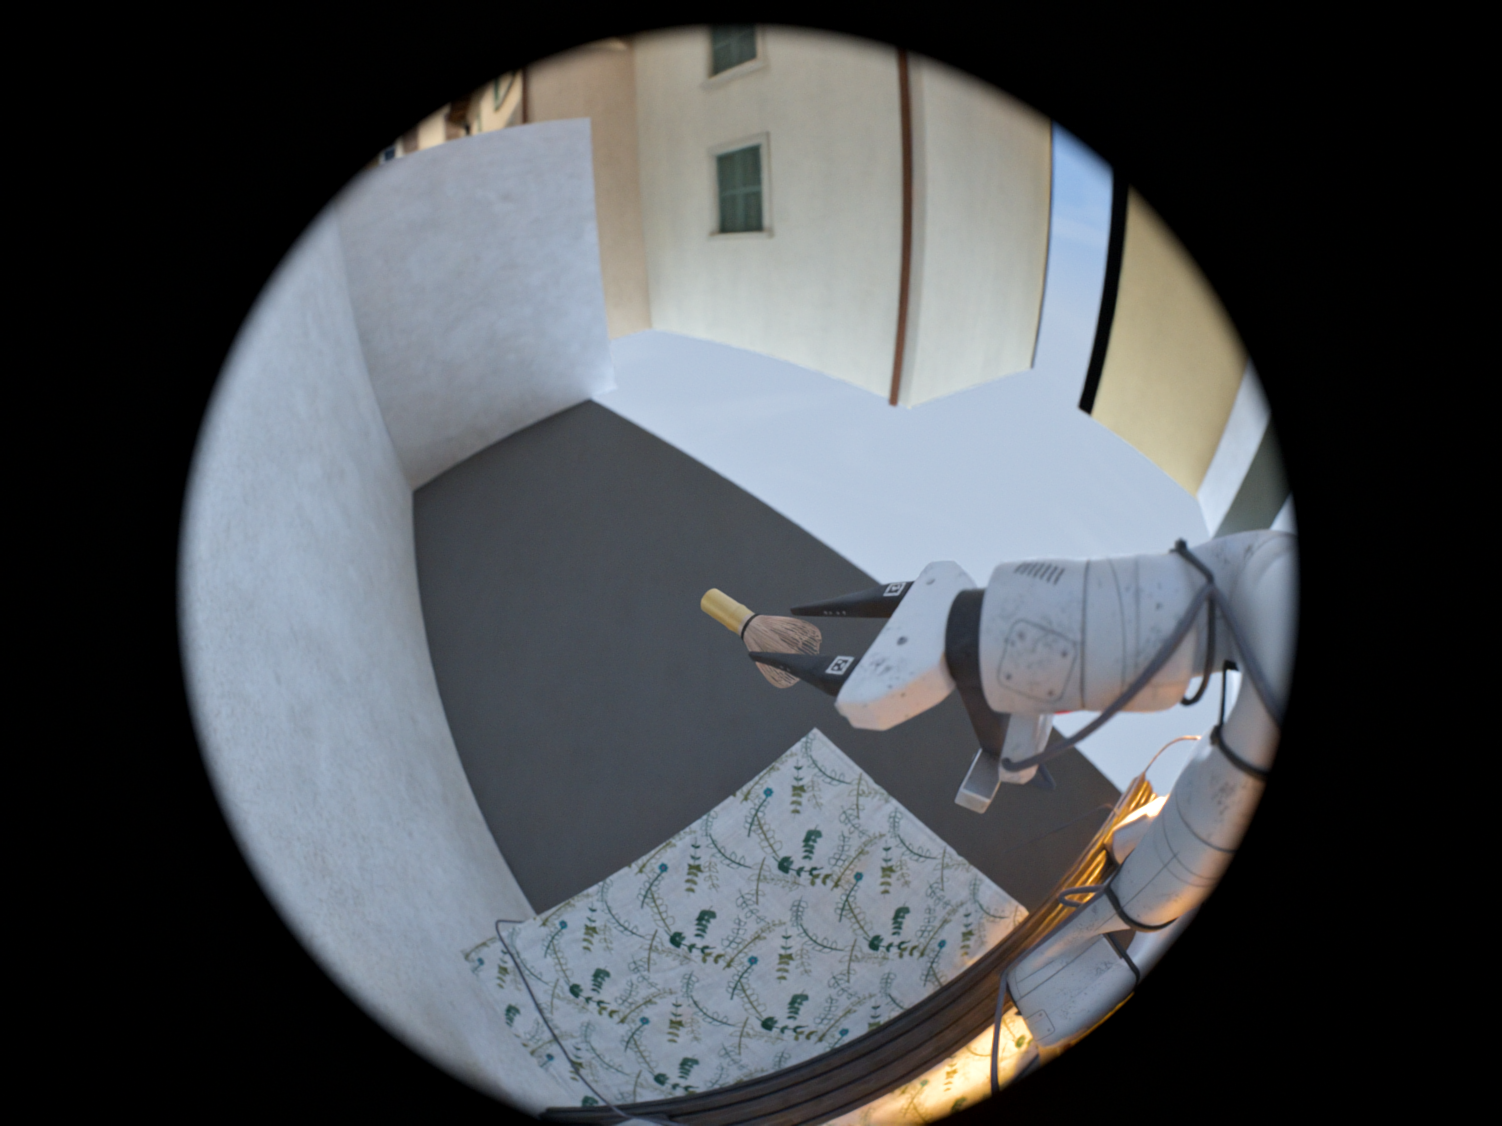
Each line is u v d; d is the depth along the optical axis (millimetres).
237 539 322
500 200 1618
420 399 2321
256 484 411
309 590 634
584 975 358
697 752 1365
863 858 494
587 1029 286
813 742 631
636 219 4000
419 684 1279
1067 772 1136
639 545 2063
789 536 2072
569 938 400
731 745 1381
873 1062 223
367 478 1473
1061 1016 83
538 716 1444
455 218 1487
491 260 1980
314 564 701
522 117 1772
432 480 2807
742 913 448
